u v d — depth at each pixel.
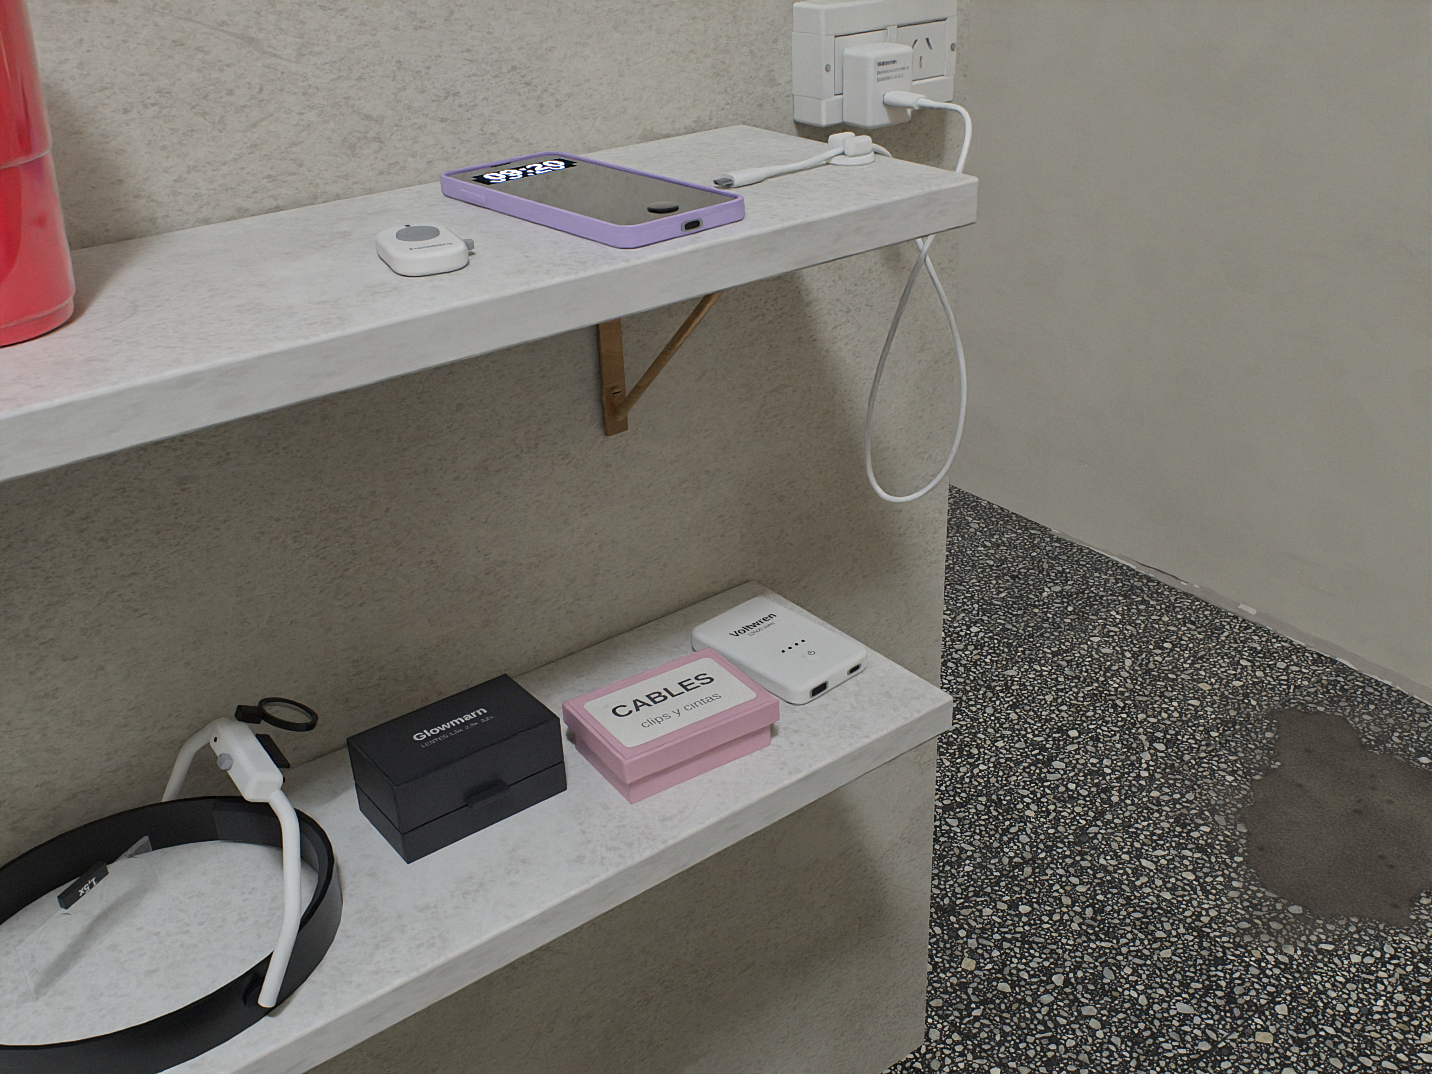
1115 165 2.048
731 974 1.169
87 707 0.744
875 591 1.111
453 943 0.698
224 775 0.809
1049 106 2.110
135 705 0.760
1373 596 1.929
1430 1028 1.398
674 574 0.971
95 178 0.657
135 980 0.683
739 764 0.821
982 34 2.169
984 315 2.346
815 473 1.023
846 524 1.063
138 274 0.619
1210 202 1.943
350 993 0.671
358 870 0.749
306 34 0.693
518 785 0.780
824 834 1.181
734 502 0.983
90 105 0.645
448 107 0.752
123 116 0.655
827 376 0.996
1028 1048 1.392
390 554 0.826
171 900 0.733
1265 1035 1.397
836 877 1.213
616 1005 1.092
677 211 0.649
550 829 0.774
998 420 2.395
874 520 1.081
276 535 0.777
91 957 0.698
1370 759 1.786
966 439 2.471
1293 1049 1.380
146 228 0.678
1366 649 1.963
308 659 0.816
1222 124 1.892
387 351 0.557
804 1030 1.264
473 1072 1.020
